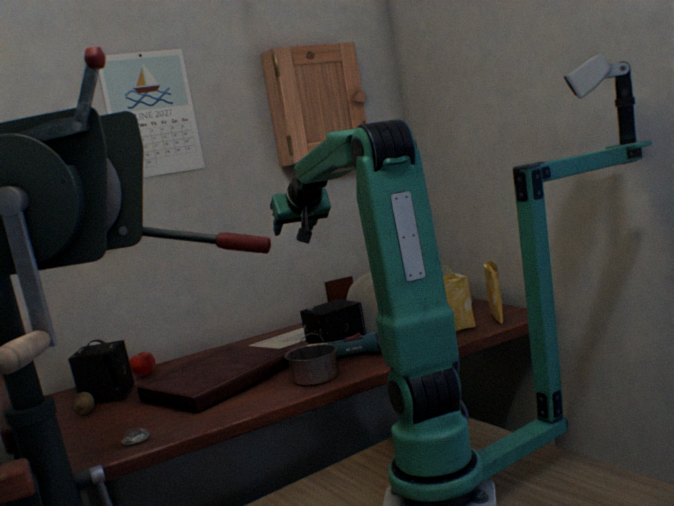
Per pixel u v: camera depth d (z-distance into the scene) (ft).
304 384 4.333
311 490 3.697
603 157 3.464
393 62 6.179
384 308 2.895
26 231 2.331
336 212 6.087
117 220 2.804
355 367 4.559
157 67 5.145
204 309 5.596
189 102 5.303
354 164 2.862
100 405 4.601
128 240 2.822
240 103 5.520
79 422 4.320
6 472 2.464
